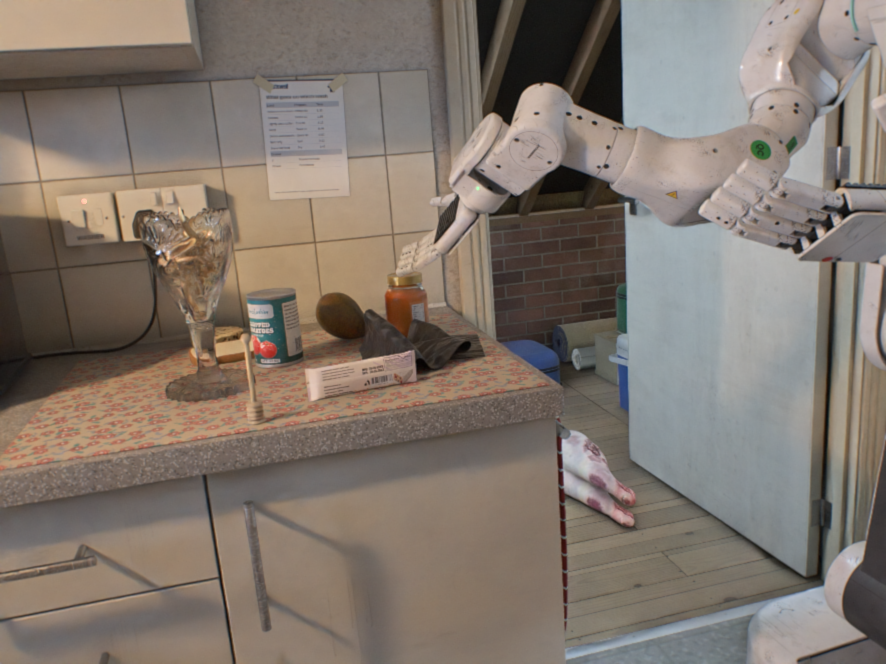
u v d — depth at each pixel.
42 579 0.885
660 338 2.604
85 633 0.911
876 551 1.132
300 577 0.966
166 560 0.917
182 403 1.023
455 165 1.107
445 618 1.033
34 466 0.843
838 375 1.924
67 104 1.291
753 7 1.964
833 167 1.827
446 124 1.465
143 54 1.107
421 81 1.431
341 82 1.393
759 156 1.004
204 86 1.339
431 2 1.410
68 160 1.309
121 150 1.327
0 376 1.083
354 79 1.400
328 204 1.436
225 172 1.378
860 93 1.724
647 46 2.434
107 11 1.018
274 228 1.420
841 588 1.175
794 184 0.601
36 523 0.870
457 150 1.465
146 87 1.316
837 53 1.098
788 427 2.063
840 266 1.869
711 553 2.258
